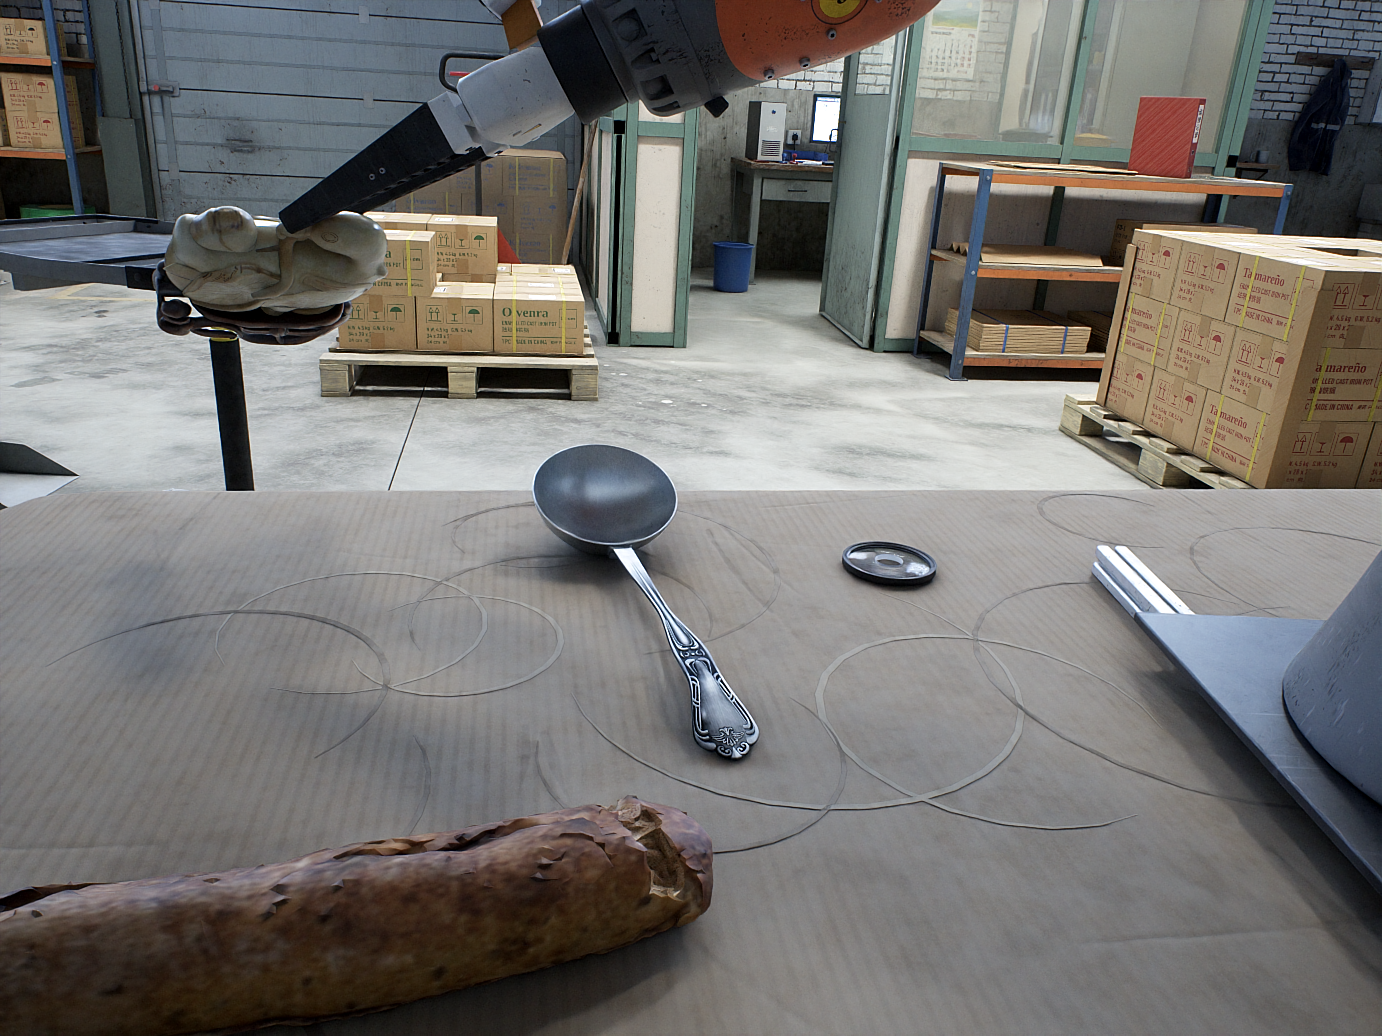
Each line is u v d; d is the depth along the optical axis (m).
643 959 0.356
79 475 2.865
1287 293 2.781
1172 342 3.272
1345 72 7.402
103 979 0.295
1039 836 0.429
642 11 0.557
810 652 0.566
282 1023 0.315
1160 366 3.337
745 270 6.360
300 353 4.325
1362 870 0.386
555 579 0.634
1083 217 4.890
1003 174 4.224
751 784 0.452
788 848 0.414
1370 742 0.423
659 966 0.353
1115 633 0.608
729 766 0.463
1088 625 0.616
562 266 4.684
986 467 3.393
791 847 0.414
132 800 0.419
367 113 6.604
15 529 0.664
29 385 3.667
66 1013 0.292
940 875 0.404
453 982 0.328
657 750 0.472
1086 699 0.535
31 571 0.605
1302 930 0.387
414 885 0.327
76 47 6.313
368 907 0.319
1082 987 0.355
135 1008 0.298
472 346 3.898
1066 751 0.489
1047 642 0.592
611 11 0.562
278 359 4.210
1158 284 3.346
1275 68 7.423
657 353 4.695
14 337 4.311
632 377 4.255
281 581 0.611
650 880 0.353
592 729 0.485
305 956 0.312
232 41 6.350
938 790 0.455
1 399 3.494
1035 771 0.473
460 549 0.669
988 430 3.808
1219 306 3.052
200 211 6.673
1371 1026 0.346
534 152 6.079
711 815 0.430
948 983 0.353
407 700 0.499
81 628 0.546
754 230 6.615
